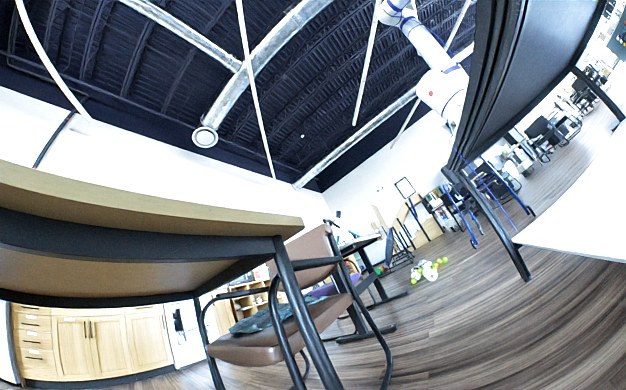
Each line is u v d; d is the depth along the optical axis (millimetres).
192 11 2102
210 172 3800
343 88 5465
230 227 282
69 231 91
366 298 2099
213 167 3969
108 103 2083
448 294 933
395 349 664
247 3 2471
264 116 5214
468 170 4695
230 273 490
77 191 93
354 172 7753
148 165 2501
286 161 7478
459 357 377
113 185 1781
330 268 805
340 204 7813
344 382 550
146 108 2610
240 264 465
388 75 5501
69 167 1191
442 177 5557
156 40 2124
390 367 518
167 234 210
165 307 1287
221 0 2206
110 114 2078
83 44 1176
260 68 2626
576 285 205
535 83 384
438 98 556
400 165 6599
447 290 1000
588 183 280
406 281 1911
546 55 241
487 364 267
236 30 2865
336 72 4227
